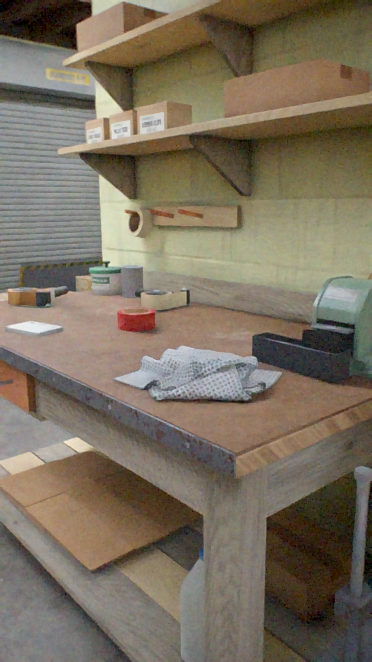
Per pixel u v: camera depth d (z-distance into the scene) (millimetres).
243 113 1404
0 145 6971
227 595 892
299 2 1432
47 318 1714
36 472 2000
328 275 1566
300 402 961
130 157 2162
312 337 1107
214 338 1435
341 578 1344
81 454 2148
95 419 1157
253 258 1776
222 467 785
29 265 7228
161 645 1221
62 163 7548
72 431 1249
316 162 1539
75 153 2058
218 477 864
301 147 1570
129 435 1061
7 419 3182
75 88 7050
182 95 1917
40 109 7241
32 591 1751
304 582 1272
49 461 2113
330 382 1069
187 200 1979
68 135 7544
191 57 1855
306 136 1552
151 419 906
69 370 1163
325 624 1278
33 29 7112
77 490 1838
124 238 2323
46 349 1338
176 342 1396
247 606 891
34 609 1672
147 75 2046
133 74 2109
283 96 1304
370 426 1085
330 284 1166
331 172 1507
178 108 1731
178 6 1867
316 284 1602
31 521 1709
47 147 7377
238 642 892
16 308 1891
